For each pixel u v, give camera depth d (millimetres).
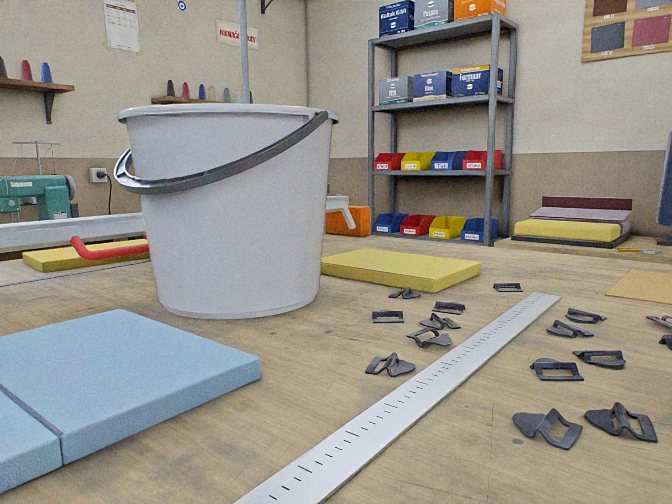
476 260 927
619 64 2790
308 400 382
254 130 534
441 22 3121
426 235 3441
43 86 2537
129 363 408
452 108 3419
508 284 710
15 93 2599
